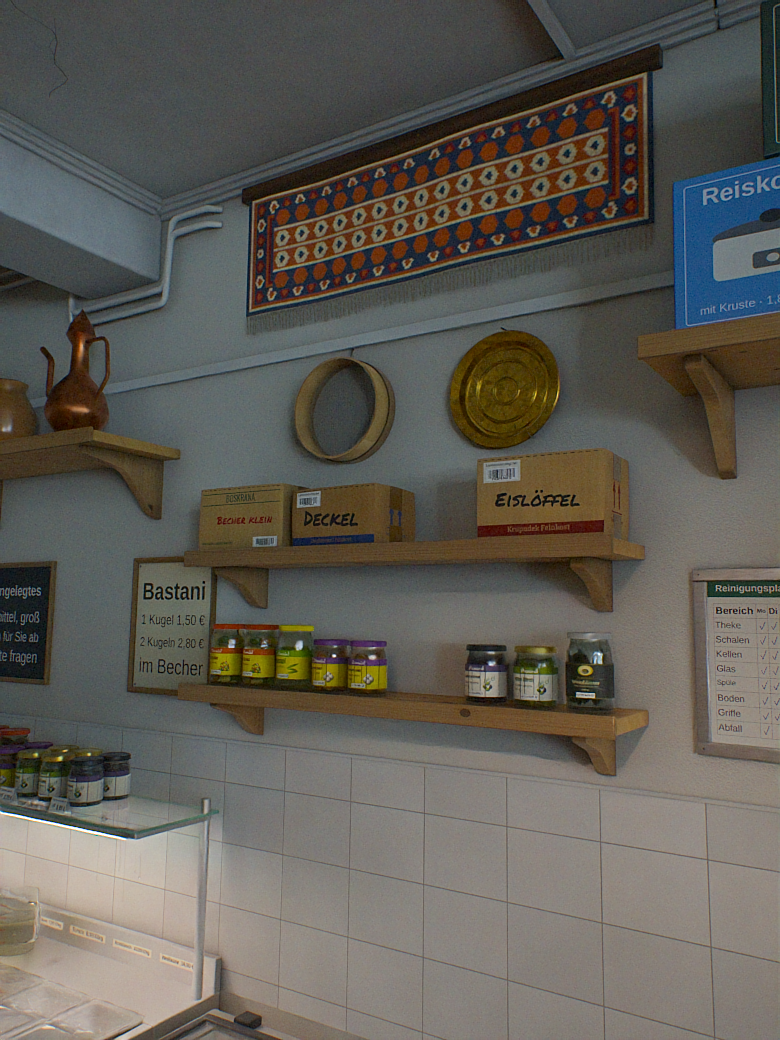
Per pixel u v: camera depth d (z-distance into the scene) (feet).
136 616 8.071
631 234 5.826
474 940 5.905
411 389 6.667
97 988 7.073
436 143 6.714
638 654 5.506
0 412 8.436
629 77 5.921
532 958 5.673
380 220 6.955
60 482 8.923
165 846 7.565
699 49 5.709
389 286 6.866
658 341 4.608
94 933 7.800
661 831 5.312
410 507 6.348
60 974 7.341
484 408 6.280
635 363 5.716
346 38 5.964
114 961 7.612
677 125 5.734
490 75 6.340
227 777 7.262
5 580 9.235
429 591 6.391
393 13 5.716
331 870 6.597
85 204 7.675
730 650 5.197
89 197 7.717
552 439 5.981
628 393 5.720
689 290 4.632
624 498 5.475
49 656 8.696
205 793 7.378
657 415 5.599
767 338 4.315
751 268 4.485
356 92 6.563
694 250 4.642
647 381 5.659
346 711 5.850
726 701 5.180
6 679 8.999
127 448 7.511
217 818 7.275
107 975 7.323
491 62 6.195
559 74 6.155
